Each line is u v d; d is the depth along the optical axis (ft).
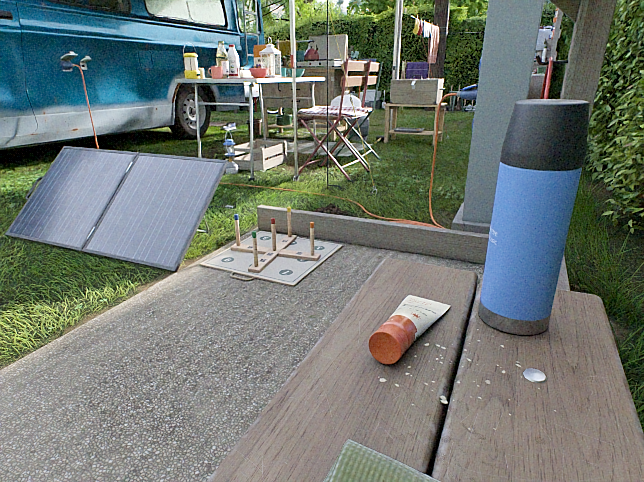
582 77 3.418
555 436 1.210
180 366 3.760
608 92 9.497
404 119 23.175
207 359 3.848
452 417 1.278
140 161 6.753
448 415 1.293
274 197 8.738
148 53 14.249
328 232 6.546
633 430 1.232
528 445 1.181
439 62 28.458
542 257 1.544
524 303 1.615
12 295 5.045
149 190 6.384
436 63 28.525
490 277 1.683
